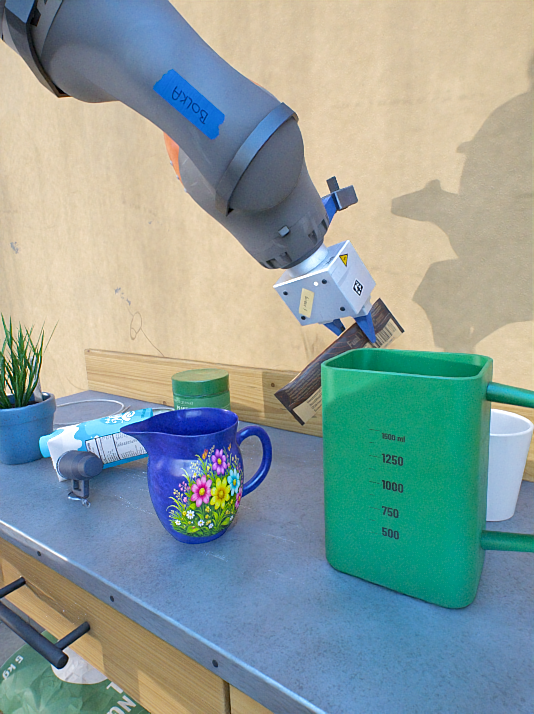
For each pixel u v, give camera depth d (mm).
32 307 1242
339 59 640
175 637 371
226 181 414
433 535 362
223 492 450
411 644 339
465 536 356
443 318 618
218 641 349
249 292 802
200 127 395
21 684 840
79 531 505
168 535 489
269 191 433
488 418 385
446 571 363
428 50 574
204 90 387
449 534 356
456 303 605
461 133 568
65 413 934
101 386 1080
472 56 548
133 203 936
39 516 541
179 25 387
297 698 303
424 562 370
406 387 352
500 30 528
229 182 413
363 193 652
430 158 593
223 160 408
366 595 389
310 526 493
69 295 1130
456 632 349
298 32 668
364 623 360
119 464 652
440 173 589
